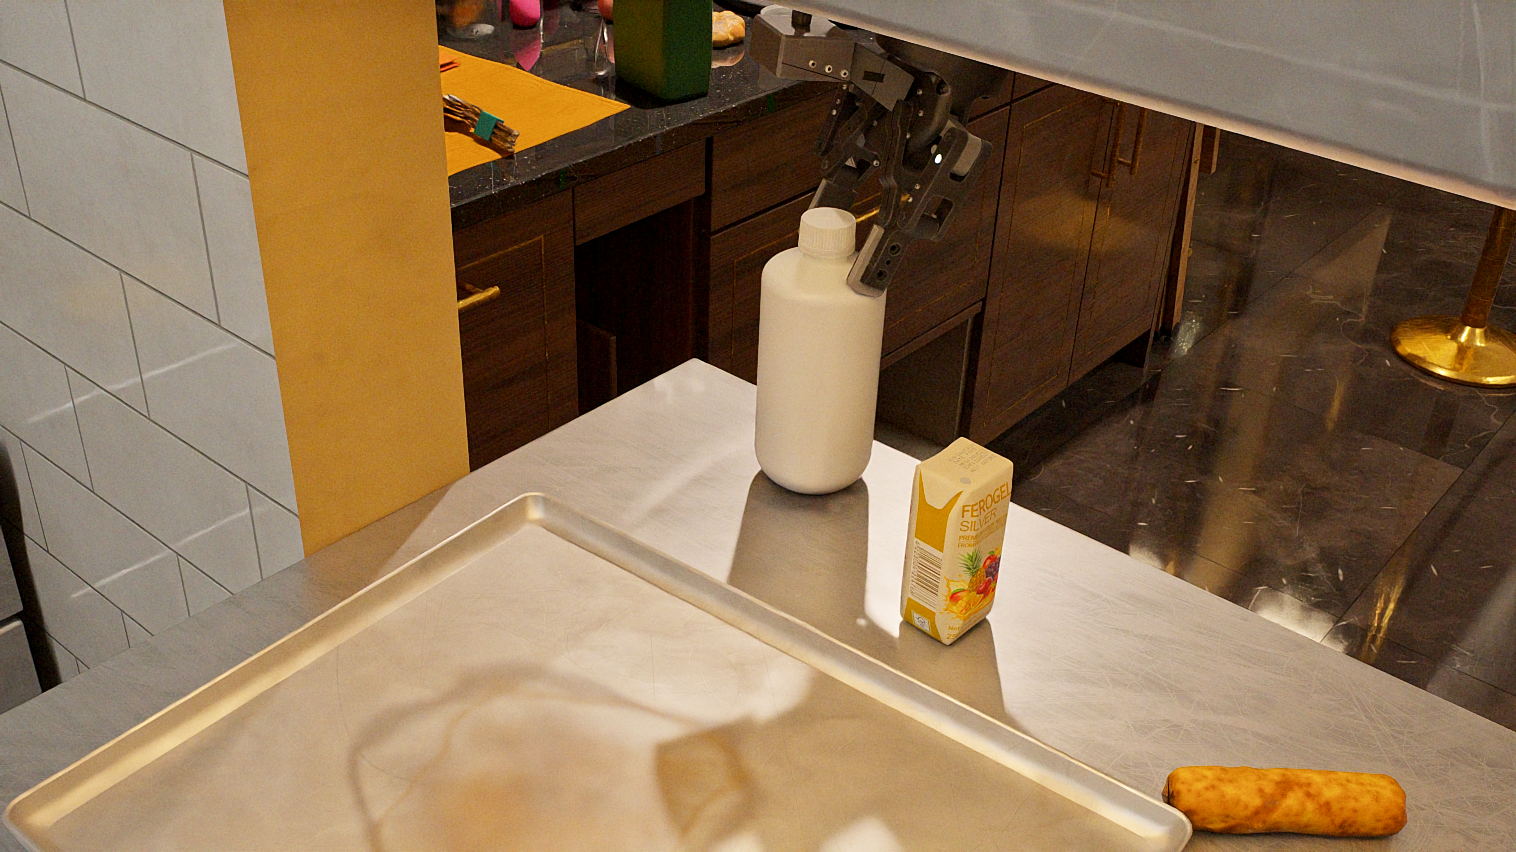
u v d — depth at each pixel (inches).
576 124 65.02
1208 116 6.80
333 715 28.69
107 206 33.14
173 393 34.61
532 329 64.51
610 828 26.55
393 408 33.88
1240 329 129.19
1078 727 29.49
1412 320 129.60
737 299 75.31
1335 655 31.70
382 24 29.86
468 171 60.14
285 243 29.98
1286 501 106.69
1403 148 6.28
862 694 29.81
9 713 28.60
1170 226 116.00
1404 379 122.77
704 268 72.89
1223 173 160.03
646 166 66.35
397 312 32.92
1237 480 108.77
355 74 29.80
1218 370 122.77
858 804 27.28
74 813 26.34
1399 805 26.74
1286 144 7.14
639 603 31.97
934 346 100.07
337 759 27.71
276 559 34.43
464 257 59.91
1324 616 95.59
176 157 30.30
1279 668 31.26
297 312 30.83
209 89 28.48
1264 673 31.11
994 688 30.37
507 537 33.76
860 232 81.88
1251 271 139.32
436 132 31.93
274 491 33.17
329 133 29.83
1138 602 32.97
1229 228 147.61
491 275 61.44
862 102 34.44
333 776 27.34
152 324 33.94
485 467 36.46
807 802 27.28
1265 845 27.05
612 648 30.69
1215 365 123.48
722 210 71.72
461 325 61.16
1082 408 116.64
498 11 78.72
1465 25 5.94
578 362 74.16
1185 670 31.08
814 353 33.36
